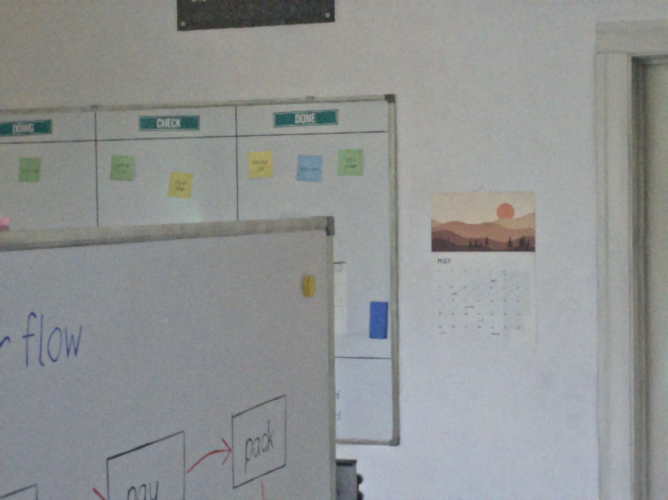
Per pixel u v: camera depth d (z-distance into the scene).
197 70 4.335
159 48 4.374
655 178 4.051
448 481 4.121
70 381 1.342
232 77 4.299
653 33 3.873
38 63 4.514
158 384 1.512
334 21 4.168
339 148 4.180
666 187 4.041
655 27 3.865
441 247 4.099
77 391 1.354
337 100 4.173
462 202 4.074
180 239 1.563
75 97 4.475
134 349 1.462
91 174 4.450
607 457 3.948
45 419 1.300
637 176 4.024
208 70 4.324
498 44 4.030
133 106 4.389
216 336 1.651
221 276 1.665
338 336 4.201
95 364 1.386
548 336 4.011
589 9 3.943
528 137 4.011
